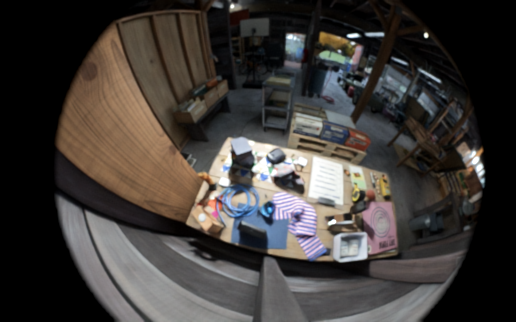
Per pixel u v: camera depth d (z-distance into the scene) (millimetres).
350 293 220
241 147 581
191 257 342
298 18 2779
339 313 124
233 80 2810
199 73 1606
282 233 505
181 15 525
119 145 182
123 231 179
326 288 296
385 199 580
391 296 109
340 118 1840
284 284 161
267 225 524
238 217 539
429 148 972
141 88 717
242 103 2552
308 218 535
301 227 513
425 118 1629
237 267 436
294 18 2821
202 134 1710
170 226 512
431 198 1225
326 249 451
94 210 108
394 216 508
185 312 76
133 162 245
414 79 1594
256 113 2302
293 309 78
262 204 580
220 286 220
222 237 484
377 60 932
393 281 197
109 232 113
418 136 1086
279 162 716
